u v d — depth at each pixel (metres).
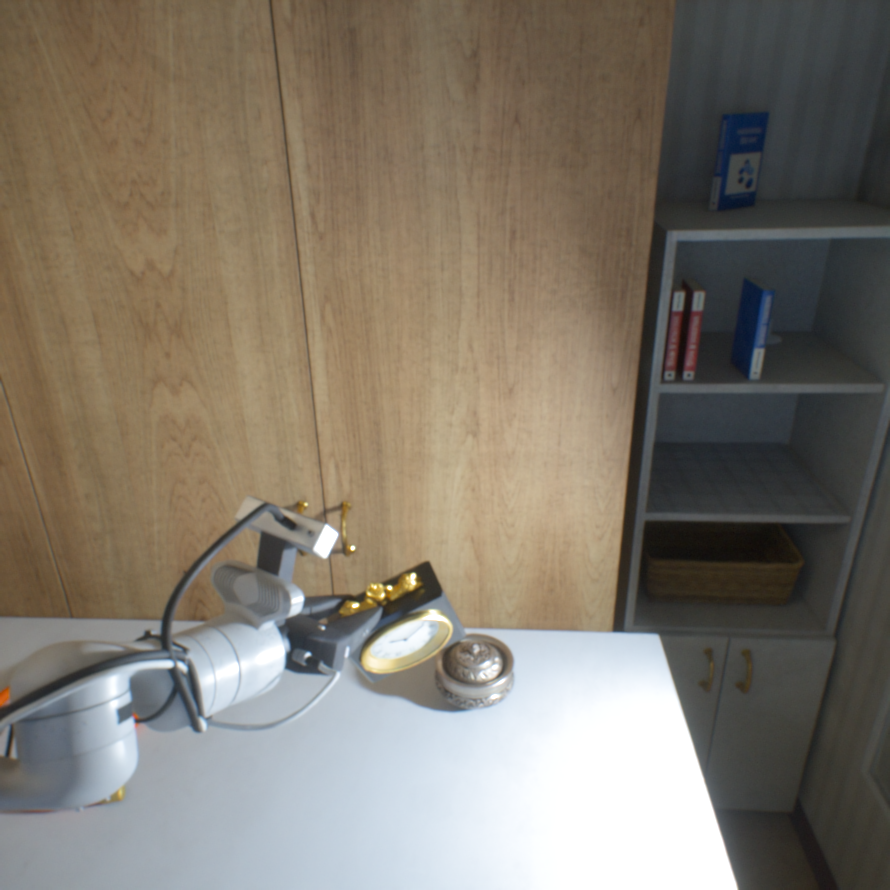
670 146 1.604
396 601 0.804
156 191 1.142
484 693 1.066
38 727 0.463
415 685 1.145
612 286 1.157
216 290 1.203
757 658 1.686
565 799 0.955
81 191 1.150
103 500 1.395
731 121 1.437
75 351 1.267
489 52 1.030
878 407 1.447
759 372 1.452
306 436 1.307
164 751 1.043
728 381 1.456
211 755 1.034
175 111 1.091
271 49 1.047
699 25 1.505
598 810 0.939
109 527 1.421
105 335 1.251
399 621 0.803
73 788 0.463
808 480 1.692
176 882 0.869
